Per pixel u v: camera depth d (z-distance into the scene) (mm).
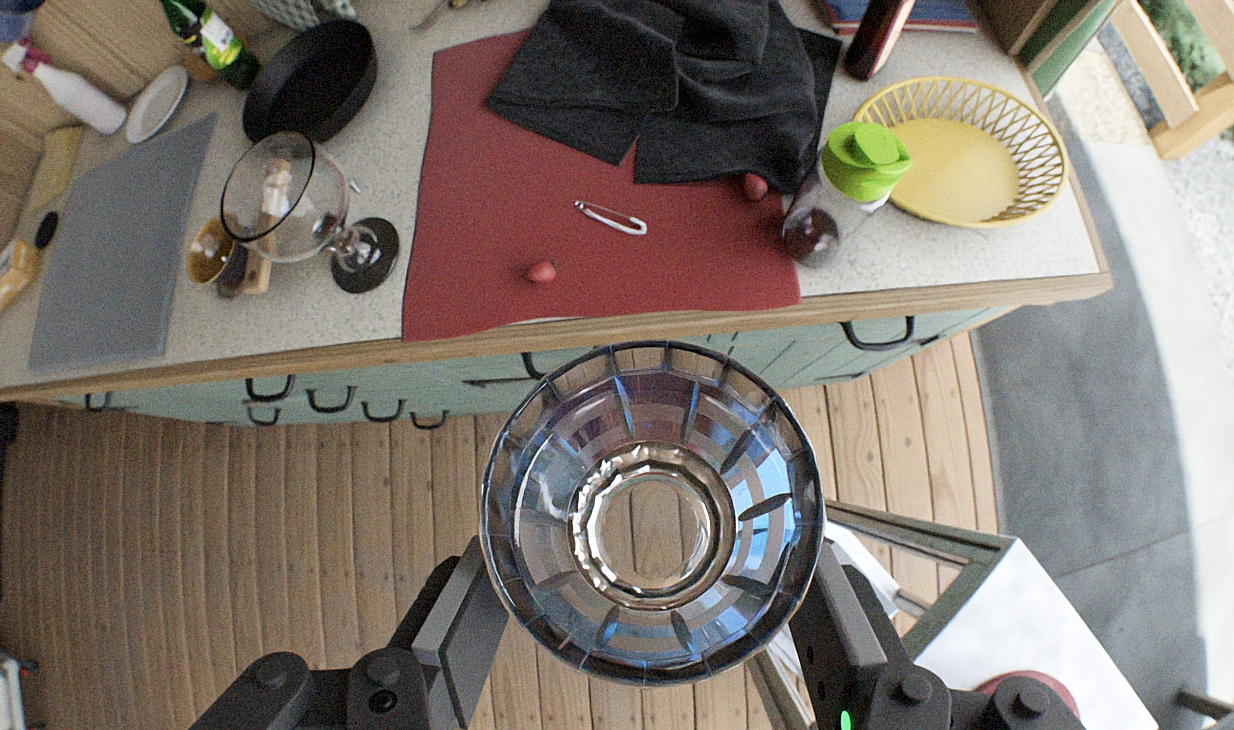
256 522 1404
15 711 1168
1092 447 1132
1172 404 1104
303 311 509
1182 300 1168
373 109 566
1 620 1458
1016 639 372
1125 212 1271
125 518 1478
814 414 1283
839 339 699
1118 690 331
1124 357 1170
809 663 82
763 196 459
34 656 1388
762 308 446
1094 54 1435
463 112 542
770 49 483
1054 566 1075
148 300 544
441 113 546
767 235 462
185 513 1447
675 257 468
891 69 492
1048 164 442
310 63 607
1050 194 391
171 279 548
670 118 497
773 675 575
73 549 1483
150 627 1360
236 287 532
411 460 1390
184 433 1521
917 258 439
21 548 1531
